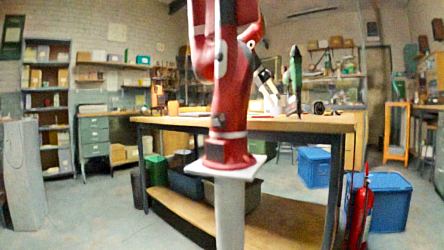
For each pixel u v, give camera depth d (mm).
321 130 594
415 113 2022
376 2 3186
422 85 2084
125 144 3297
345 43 3947
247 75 631
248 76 633
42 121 1967
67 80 2160
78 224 1265
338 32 4231
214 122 619
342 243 1088
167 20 4024
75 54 2427
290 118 810
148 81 3497
